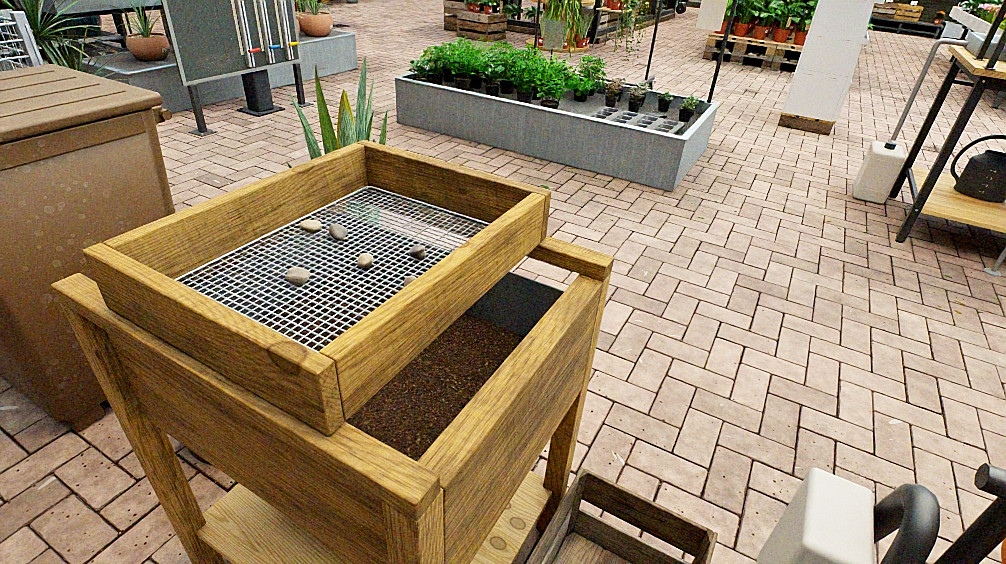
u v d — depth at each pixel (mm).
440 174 940
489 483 671
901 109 5118
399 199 999
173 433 845
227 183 2843
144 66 3588
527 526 1122
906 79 6433
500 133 3450
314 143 1518
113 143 1256
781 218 2869
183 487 1002
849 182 3379
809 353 1926
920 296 2290
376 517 604
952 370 1885
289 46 3820
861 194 3119
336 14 8048
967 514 1392
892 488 1454
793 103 4218
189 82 3304
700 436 1573
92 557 1179
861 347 1968
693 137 3104
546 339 742
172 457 958
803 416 1661
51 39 2229
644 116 3365
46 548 1187
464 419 614
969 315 2188
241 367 569
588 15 7024
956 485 1471
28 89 1275
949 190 2817
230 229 799
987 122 4933
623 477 1439
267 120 3745
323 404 517
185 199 2662
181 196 2687
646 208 2871
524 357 709
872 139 4205
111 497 1301
